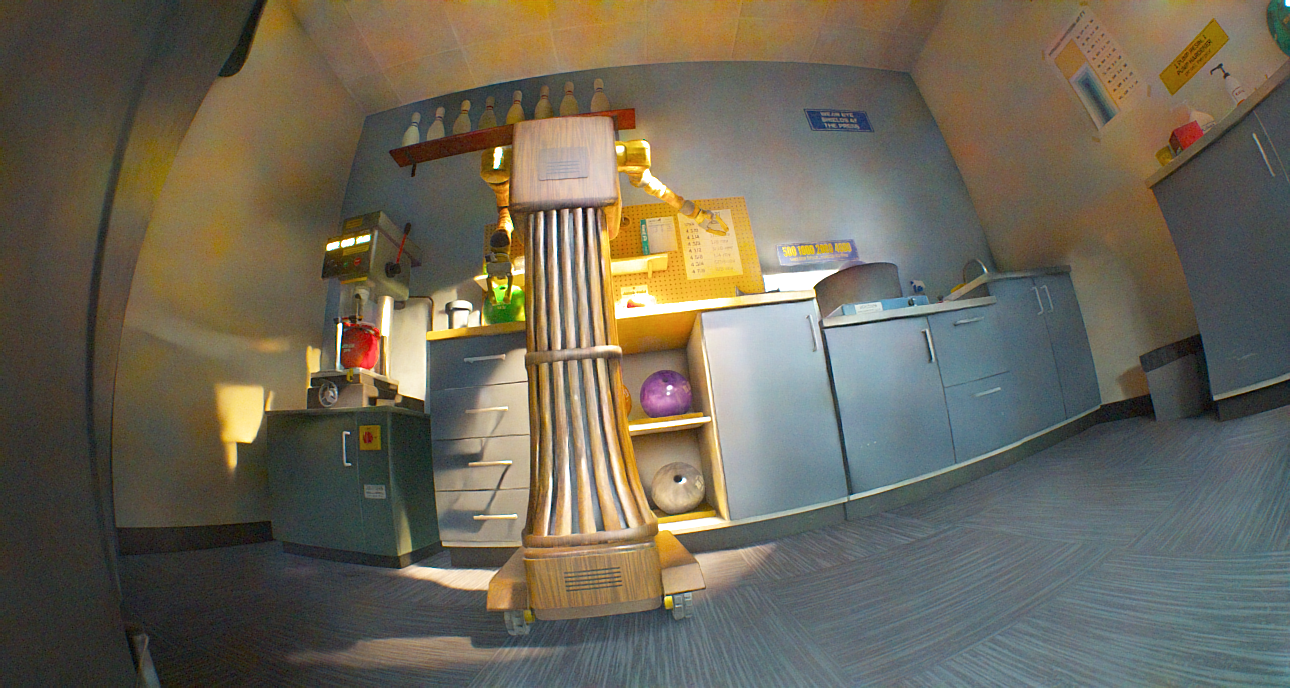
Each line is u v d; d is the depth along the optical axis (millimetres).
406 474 1445
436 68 2435
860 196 2500
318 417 1367
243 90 1349
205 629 418
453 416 1469
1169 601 233
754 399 1521
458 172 2476
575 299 1161
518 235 1318
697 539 1436
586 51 2589
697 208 1955
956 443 1480
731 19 2447
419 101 2668
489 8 2098
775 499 1420
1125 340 1403
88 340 110
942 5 2204
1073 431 1573
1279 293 358
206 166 1188
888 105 2764
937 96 2650
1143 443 917
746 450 1469
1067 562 522
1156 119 991
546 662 638
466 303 1629
